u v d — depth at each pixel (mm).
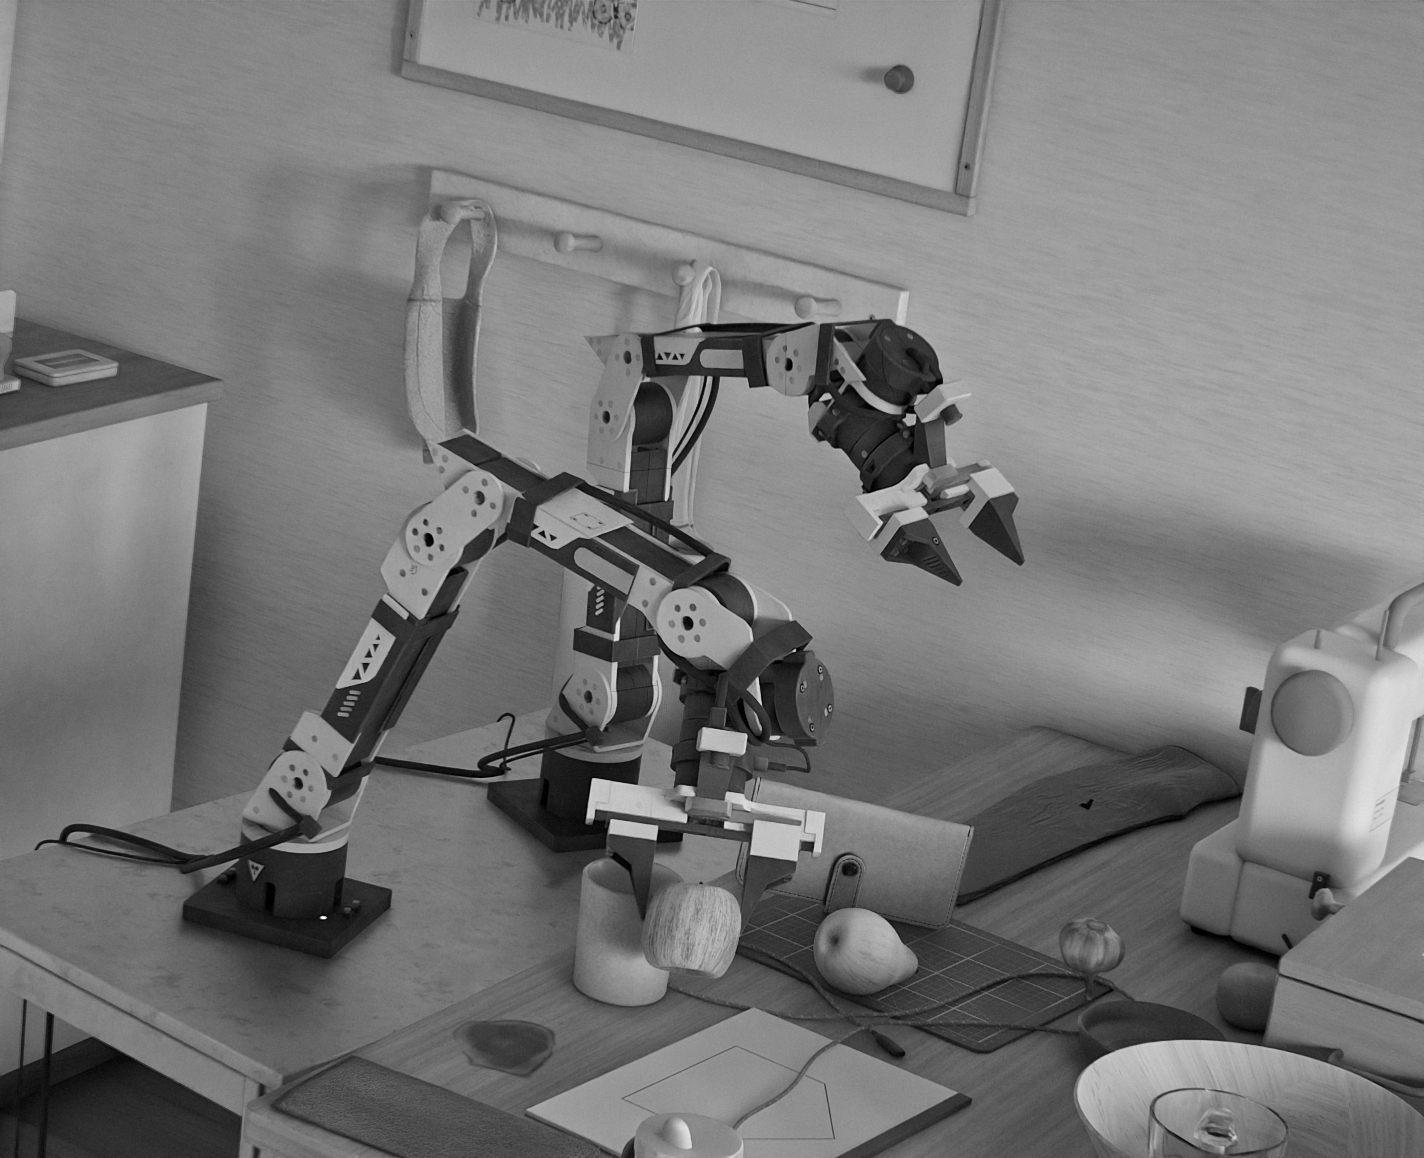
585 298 3850
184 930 3032
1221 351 3483
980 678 3701
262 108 4019
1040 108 3525
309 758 3009
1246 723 3140
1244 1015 2974
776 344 3096
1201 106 3436
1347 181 3376
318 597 4127
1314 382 3439
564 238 3743
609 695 3319
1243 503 3506
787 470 3766
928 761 3755
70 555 3933
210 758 4266
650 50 3725
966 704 3716
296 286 4048
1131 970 3081
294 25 3972
